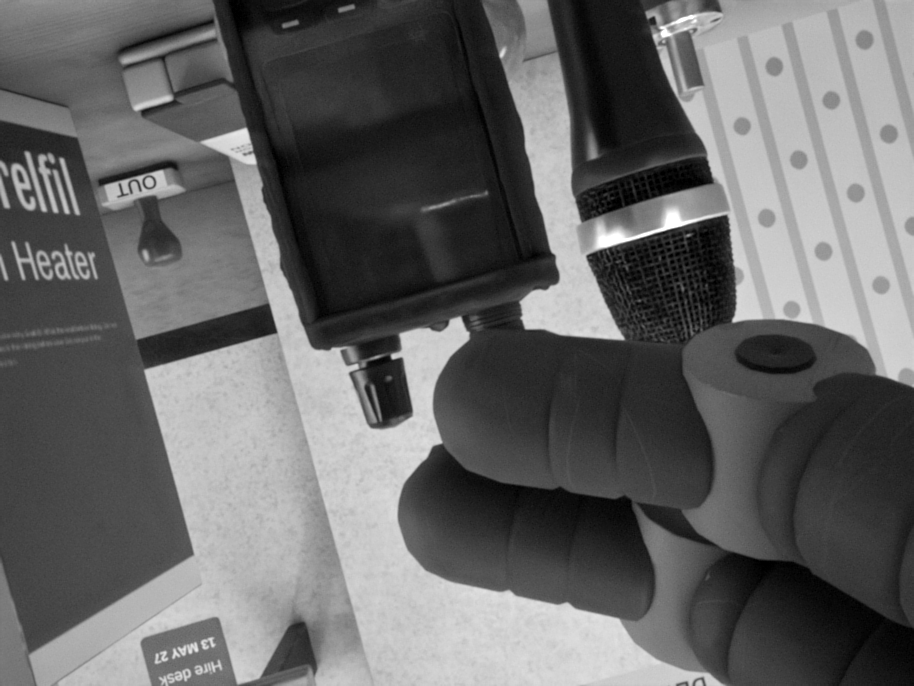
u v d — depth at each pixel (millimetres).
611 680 658
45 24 398
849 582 68
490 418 82
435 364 658
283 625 785
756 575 84
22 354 417
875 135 656
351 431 659
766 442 73
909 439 66
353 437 659
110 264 499
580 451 80
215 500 784
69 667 397
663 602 91
